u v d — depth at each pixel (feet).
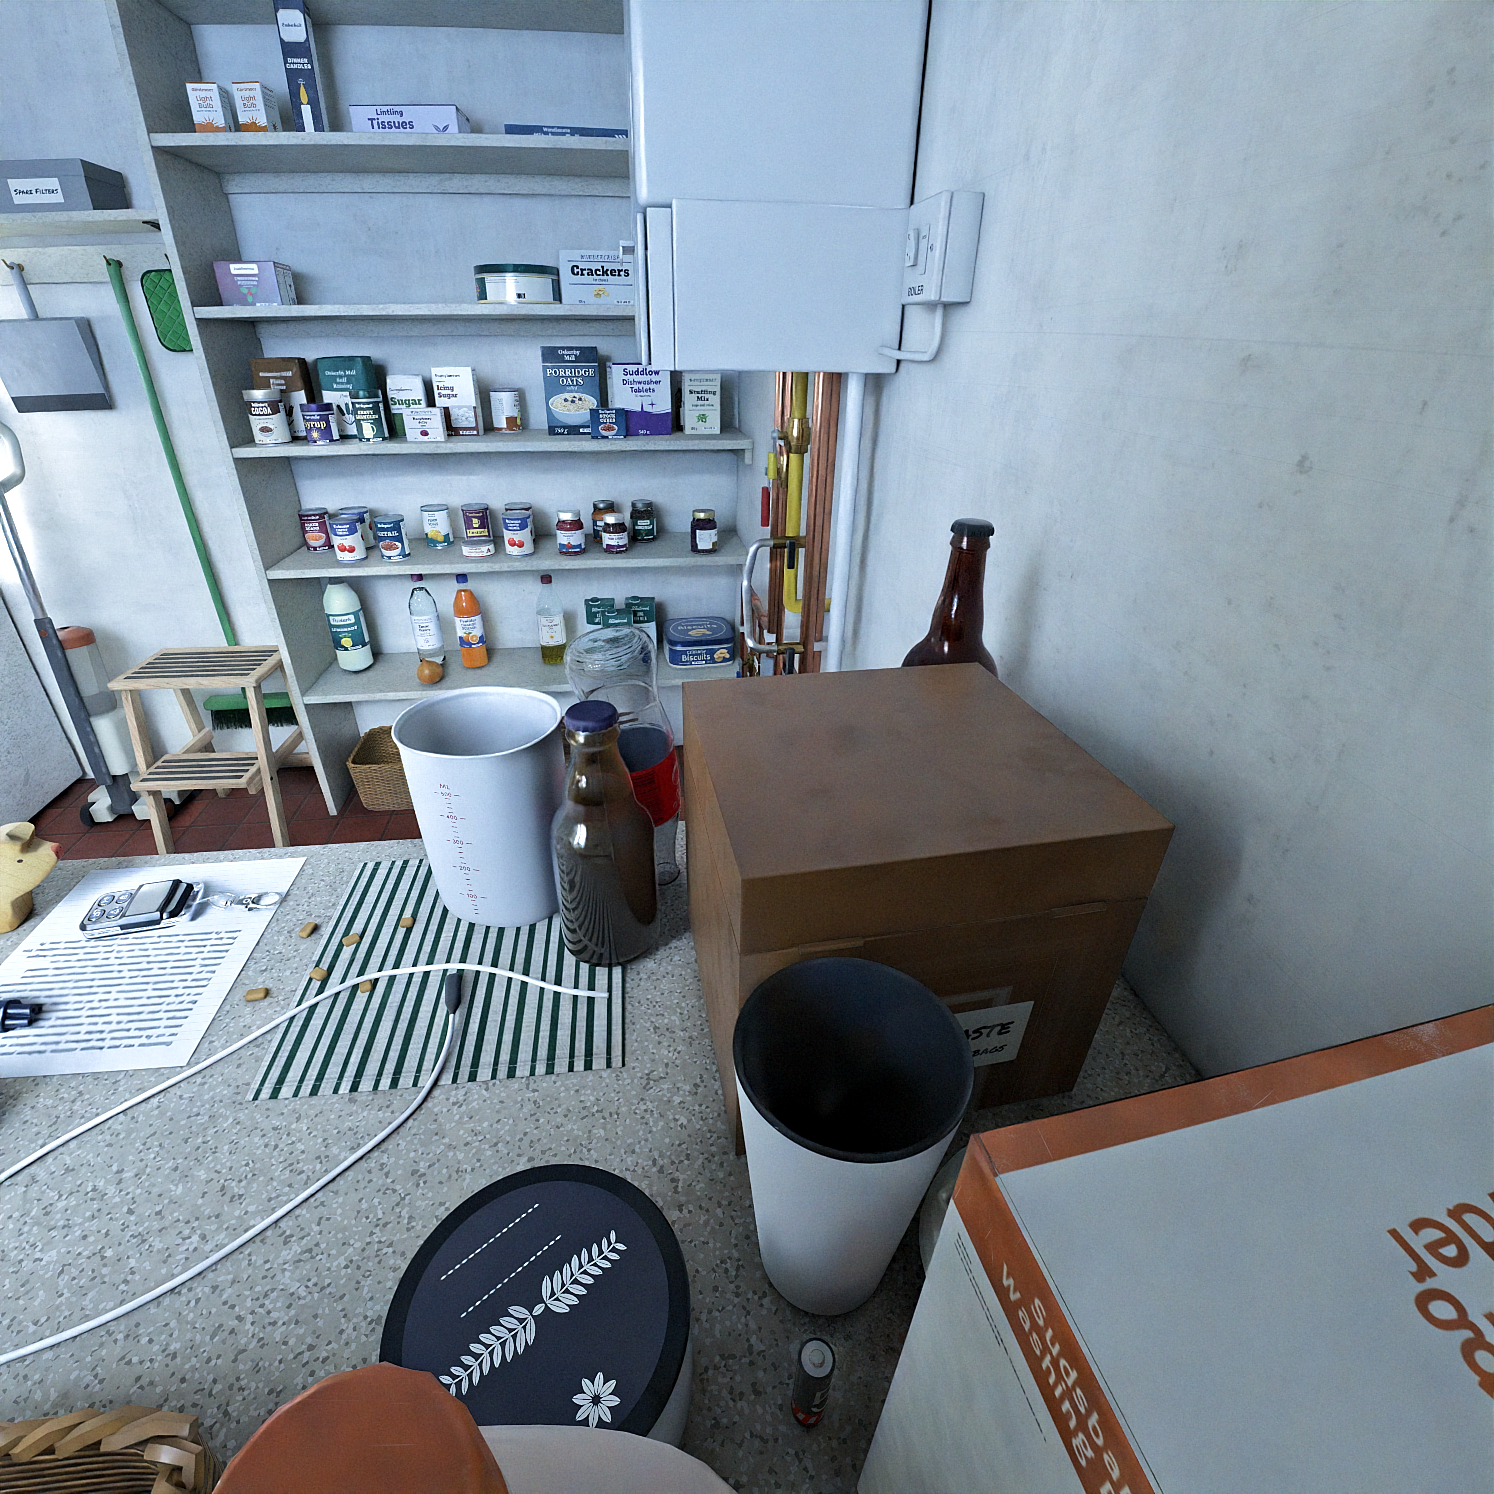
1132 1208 0.431
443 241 5.835
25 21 4.765
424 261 5.883
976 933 1.068
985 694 1.429
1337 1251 0.405
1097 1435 0.355
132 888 1.792
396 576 7.092
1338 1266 0.398
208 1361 0.942
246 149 4.713
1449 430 0.878
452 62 5.283
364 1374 0.285
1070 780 1.149
